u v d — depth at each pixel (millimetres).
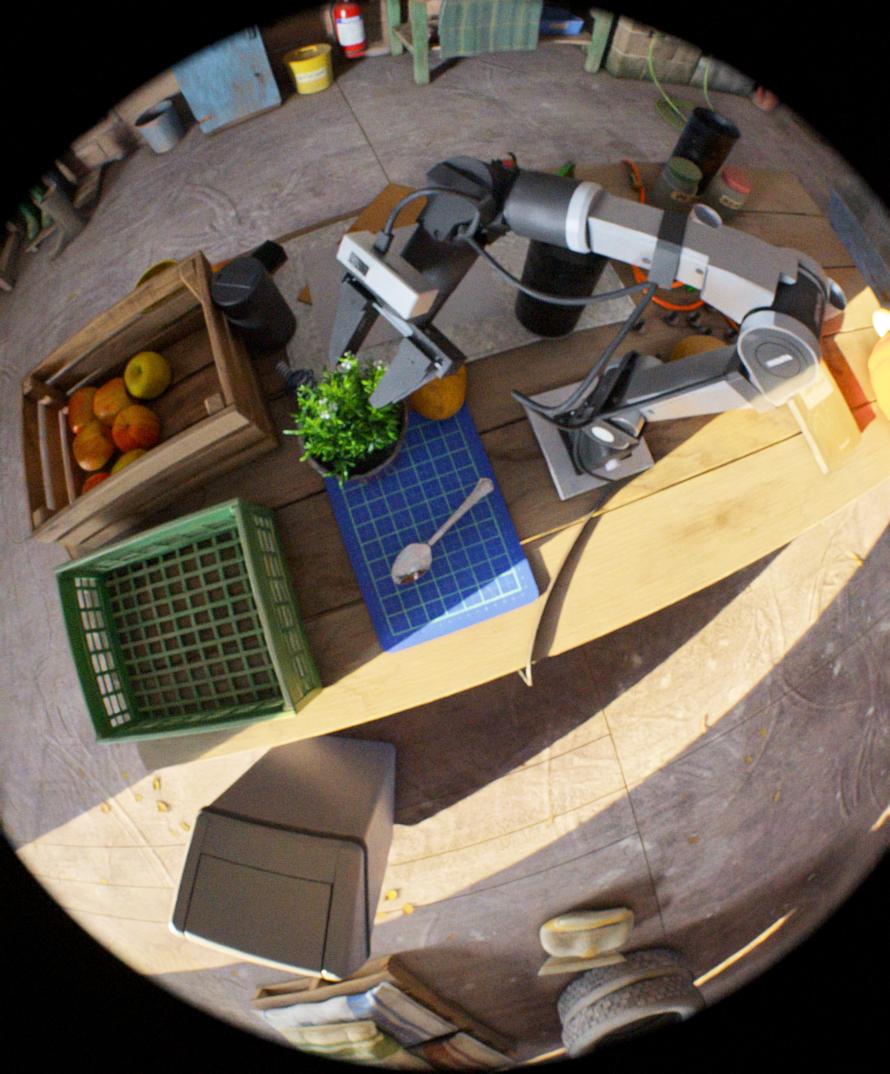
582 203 265
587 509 661
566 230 284
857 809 1331
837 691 1391
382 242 318
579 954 1187
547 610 648
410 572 644
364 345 674
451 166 288
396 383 433
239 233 1545
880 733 1367
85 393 596
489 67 1675
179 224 1557
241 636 632
